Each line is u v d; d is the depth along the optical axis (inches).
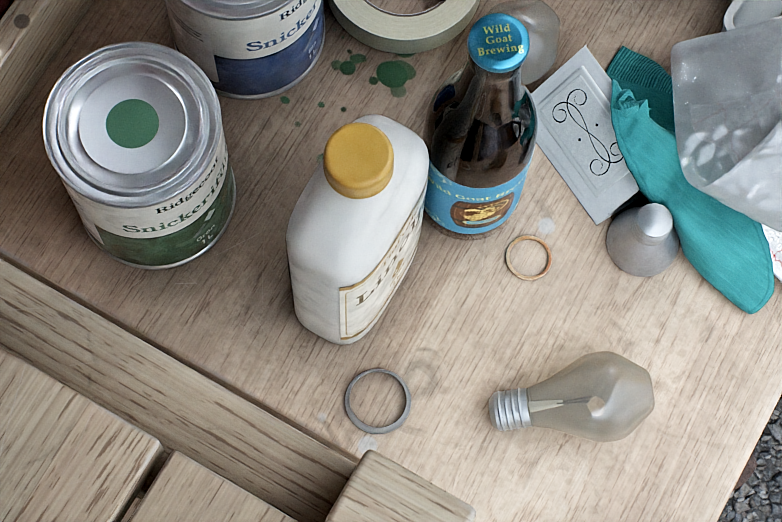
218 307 42.85
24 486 22.48
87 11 45.32
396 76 44.95
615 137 43.07
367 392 42.27
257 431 23.52
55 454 22.63
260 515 22.45
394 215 36.44
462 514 21.74
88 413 22.81
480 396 42.31
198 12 39.87
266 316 42.81
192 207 39.78
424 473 41.67
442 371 42.49
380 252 36.64
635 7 45.80
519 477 41.70
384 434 41.95
